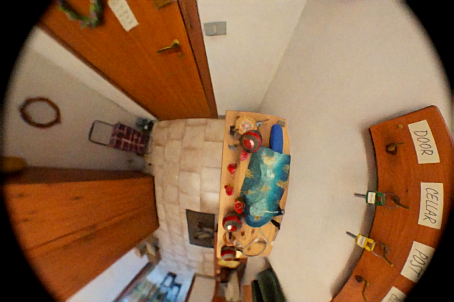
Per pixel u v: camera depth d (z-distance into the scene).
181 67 0.414
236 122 0.387
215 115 1.183
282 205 0.323
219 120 1.262
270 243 0.277
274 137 0.342
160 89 0.586
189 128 1.247
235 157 0.367
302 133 0.294
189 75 0.506
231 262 0.435
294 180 0.325
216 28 0.184
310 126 0.241
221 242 0.289
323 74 0.119
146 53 0.211
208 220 1.001
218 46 0.298
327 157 0.162
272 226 0.302
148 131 1.264
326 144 0.168
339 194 0.097
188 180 1.116
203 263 0.778
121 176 0.538
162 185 1.094
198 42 0.253
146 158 1.170
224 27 0.179
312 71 0.157
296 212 0.247
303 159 0.284
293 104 0.335
